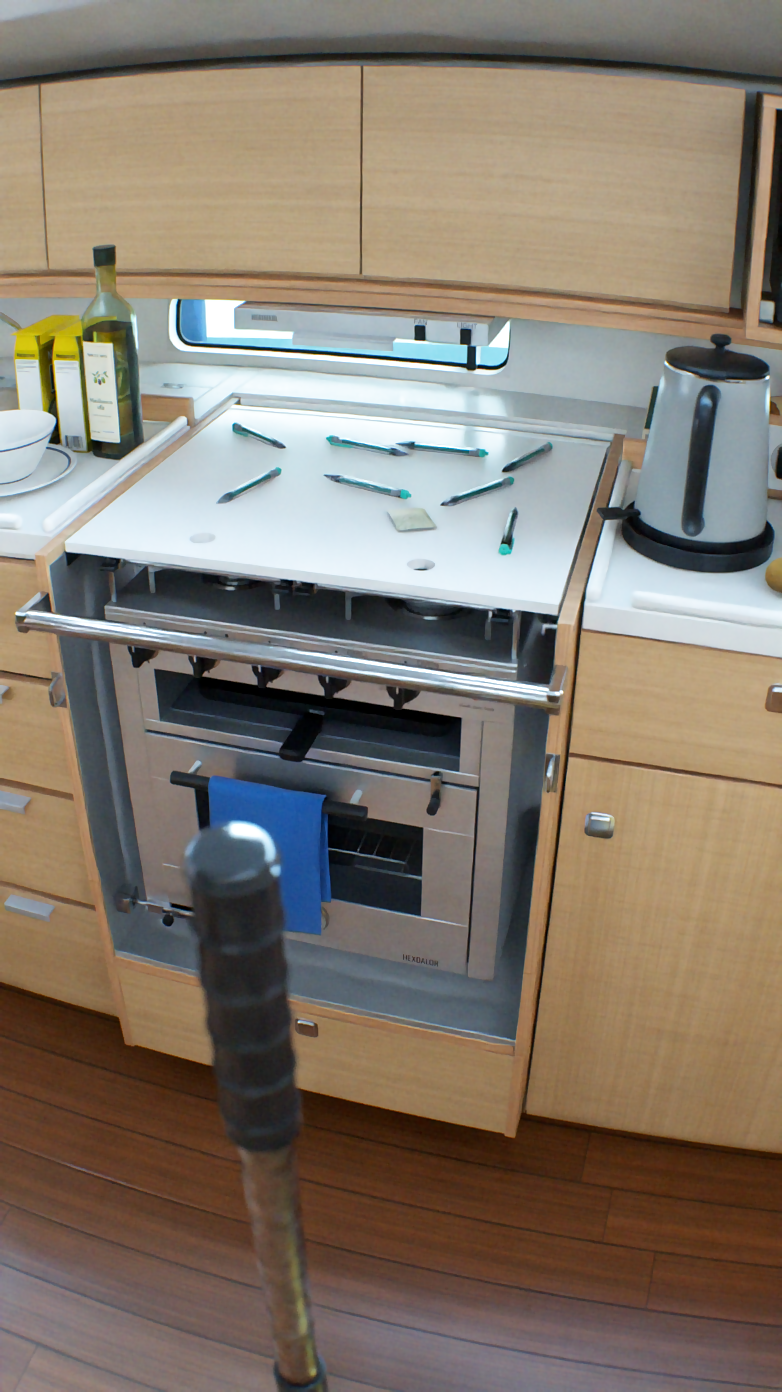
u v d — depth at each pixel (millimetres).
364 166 1485
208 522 1340
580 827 1316
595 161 1402
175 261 1625
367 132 1460
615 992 1430
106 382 1464
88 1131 1629
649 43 1305
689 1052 1451
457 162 1451
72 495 1417
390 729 1385
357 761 1349
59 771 1500
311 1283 1419
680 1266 1432
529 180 1438
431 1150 1625
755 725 1190
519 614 1209
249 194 1546
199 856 506
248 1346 1326
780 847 1256
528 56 1587
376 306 1588
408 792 1346
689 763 1235
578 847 1331
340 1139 1640
